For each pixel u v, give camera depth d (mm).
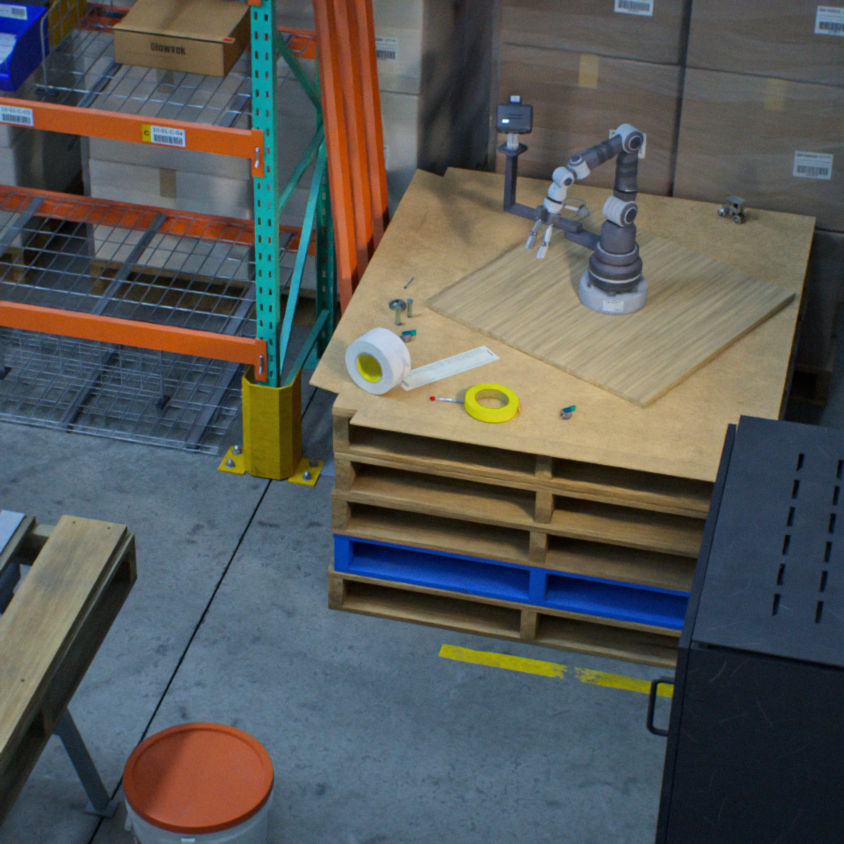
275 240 5662
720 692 3097
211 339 5863
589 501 5372
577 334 5516
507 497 5378
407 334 5496
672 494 5200
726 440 3478
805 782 3152
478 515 5331
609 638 5519
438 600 5624
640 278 5601
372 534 5444
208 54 5716
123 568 4677
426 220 5998
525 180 6193
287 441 5982
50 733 4327
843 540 3247
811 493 3339
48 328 5971
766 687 3073
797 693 3066
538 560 5367
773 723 3106
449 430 5188
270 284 5727
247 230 6358
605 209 5506
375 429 5387
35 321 5968
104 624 4587
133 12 5834
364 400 5292
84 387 6326
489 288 5684
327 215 6292
